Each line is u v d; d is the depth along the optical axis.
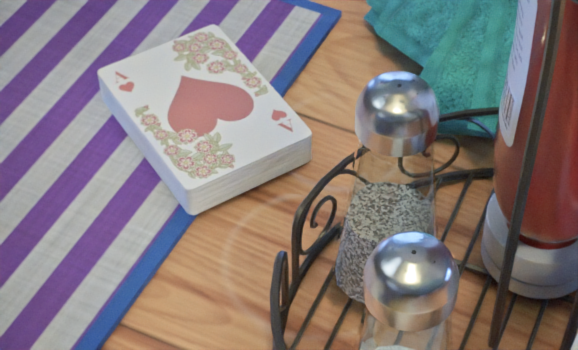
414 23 0.569
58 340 0.464
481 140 0.549
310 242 0.505
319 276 0.493
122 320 0.476
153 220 0.506
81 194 0.515
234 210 0.516
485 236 0.482
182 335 0.472
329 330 0.475
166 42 0.584
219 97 0.534
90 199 0.514
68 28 0.589
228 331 0.473
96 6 0.601
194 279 0.490
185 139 0.516
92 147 0.534
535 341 0.474
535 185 0.418
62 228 0.502
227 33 0.589
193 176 0.502
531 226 0.435
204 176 0.502
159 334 0.472
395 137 0.403
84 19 0.594
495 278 0.484
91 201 0.513
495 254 0.476
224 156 0.510
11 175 0.522
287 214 0.516
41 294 0.479
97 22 0.593
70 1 0.603
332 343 0.471
